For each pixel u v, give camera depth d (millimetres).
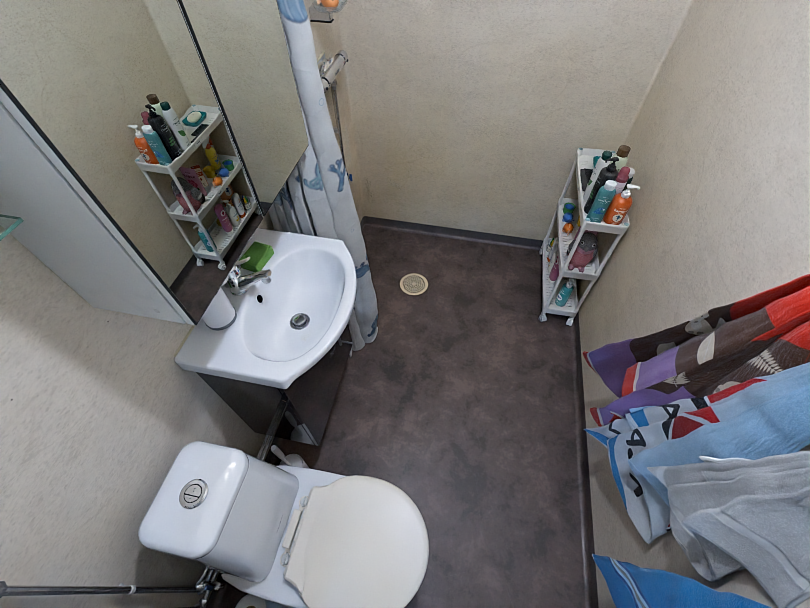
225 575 1109
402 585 1089
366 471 1685
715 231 1057
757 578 742
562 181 2067
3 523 659
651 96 1620
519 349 2042
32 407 673
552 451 1736
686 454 930
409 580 1096
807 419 669
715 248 1045
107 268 623
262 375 965
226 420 1296
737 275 947
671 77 1469
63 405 727
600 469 1520
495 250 2464
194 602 1287
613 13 1475
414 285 2301
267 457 1668
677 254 1224
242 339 1034
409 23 1631
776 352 749
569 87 1703
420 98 1868
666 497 1013
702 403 889
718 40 1199
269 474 1073
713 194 1093
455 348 2048
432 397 1885
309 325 1200
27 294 636
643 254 1454
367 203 2455
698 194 1165
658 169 1448
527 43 1605
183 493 893
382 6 1602
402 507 1203
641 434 1090
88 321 749
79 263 628
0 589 636
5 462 646
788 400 690
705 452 876
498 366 1985
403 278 2335
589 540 1515
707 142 1165
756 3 1050
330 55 1643
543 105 1783
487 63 1692
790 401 687
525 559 1499
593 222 1572
